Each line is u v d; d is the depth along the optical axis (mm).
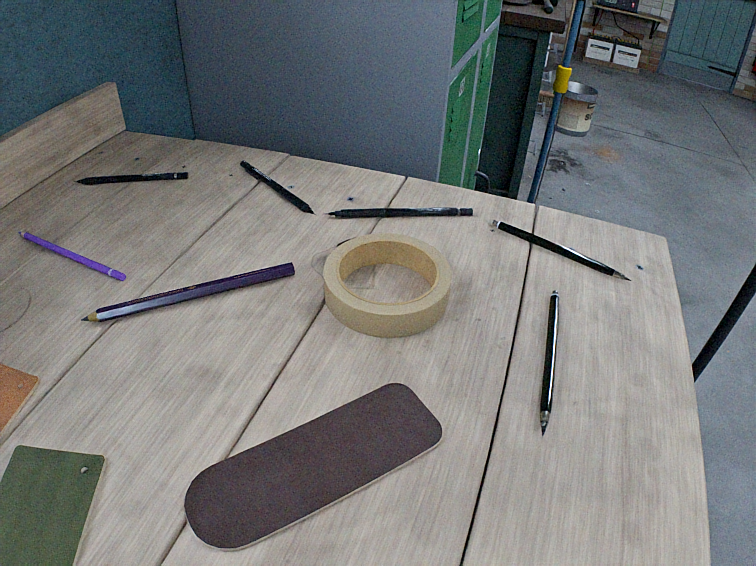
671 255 1922
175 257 419
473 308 382
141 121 696
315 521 248
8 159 470
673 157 2748
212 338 348
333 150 757
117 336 344
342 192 511
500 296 394
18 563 205
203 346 341
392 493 262
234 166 553
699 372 1021
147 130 715
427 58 615
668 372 333
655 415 304
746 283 857
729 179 2584
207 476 261
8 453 259
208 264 413
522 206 504
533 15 1413
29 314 355
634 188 2372
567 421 301
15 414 279
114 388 307
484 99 1106
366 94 678
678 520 244
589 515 251
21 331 340
